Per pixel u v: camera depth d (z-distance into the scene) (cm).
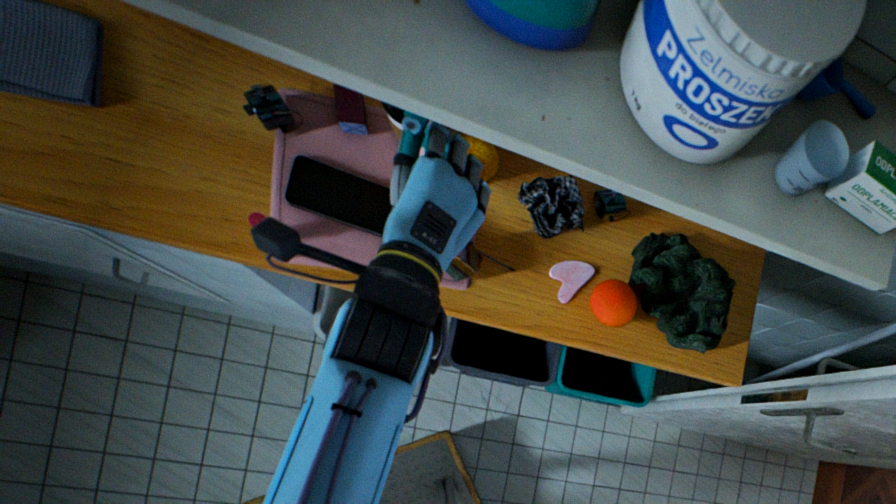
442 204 49.3
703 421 165.1
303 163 68.1
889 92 56.6
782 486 216.3
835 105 54.0
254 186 67.1
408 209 47.8
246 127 66.5
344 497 39.8
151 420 136.5
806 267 107.9
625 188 46.5
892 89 56.9
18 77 57.4
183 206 64.5
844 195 52.8
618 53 44.8
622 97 45.2
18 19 57.2
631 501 190.4
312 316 117.0
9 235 84.7
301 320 126.6
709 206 49.0
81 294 130.1
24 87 57.9
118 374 133.5
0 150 58.1
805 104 52.5
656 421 189.4
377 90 38.5
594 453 183.9
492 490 171.1
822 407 86.2
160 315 136.0
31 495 128.5
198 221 65.1
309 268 69.9
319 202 69.1
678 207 48.2
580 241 83.9
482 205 53.0
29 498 128.3
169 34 63.1
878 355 165.9
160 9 34.0
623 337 87.7
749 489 210.1
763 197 51.2
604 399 140.2
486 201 54.0
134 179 62.6
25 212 69.8
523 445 174.3
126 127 62.1
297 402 148.8
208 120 65.0
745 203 50.5
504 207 79.1
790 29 34.2
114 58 61.3
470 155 53.3
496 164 76.2
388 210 72.3
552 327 83.0
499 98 41.3
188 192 64.6
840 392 77.5
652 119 44.0
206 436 141.3
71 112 60.1
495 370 165.0
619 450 187.5
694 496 200.5
